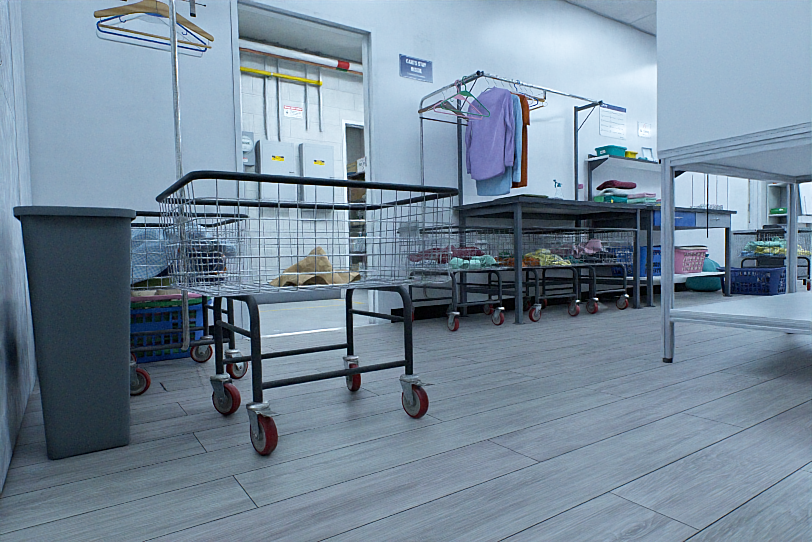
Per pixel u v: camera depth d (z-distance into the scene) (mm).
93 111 2622
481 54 4082
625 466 1134
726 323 1956
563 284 4714
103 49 2640
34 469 1190
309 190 5535
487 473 1114
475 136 3844
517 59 4307
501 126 3590
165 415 1585
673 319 2131
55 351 1226
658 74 2123
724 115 1914
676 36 2053
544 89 3863
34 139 2489
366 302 5339
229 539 874
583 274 4872
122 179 2703
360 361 2337
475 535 870
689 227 4837
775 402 1578
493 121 3692
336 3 3365
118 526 925
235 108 3012
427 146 3809
